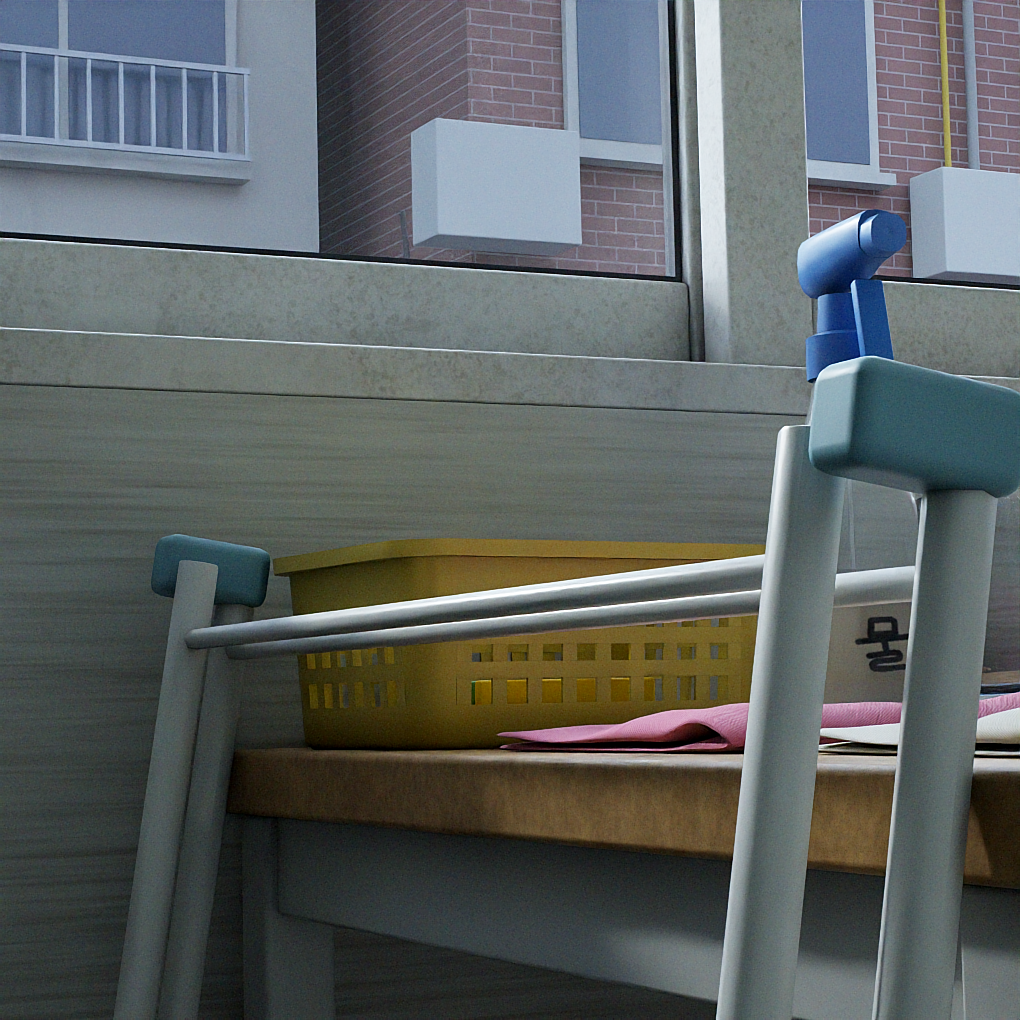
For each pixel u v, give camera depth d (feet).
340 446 3.304
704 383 3.572
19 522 3.099
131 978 2.851
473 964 3.322
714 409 3.576
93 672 3.124
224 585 3.003
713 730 2.261
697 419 3.558
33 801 3.074
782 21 3.924
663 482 3.523
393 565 2.759
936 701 1.580
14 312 3.451
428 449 3.362
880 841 1.701
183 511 3.197
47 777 3.085
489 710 2.753
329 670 2.918
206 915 2.971
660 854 2.018
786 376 3.637
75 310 3.490
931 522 1.609
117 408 3.169
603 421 3.488
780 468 1.648
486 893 2.434
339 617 2.432
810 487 1.634
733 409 3.590
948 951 1.562
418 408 3.360
